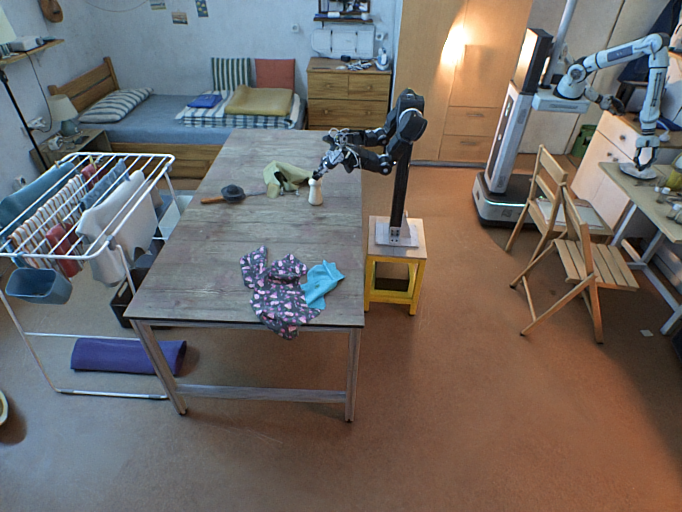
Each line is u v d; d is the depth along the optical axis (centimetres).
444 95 341.7
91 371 204.5
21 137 290.0
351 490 163.9
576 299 252.2
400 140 168.1
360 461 173.1
